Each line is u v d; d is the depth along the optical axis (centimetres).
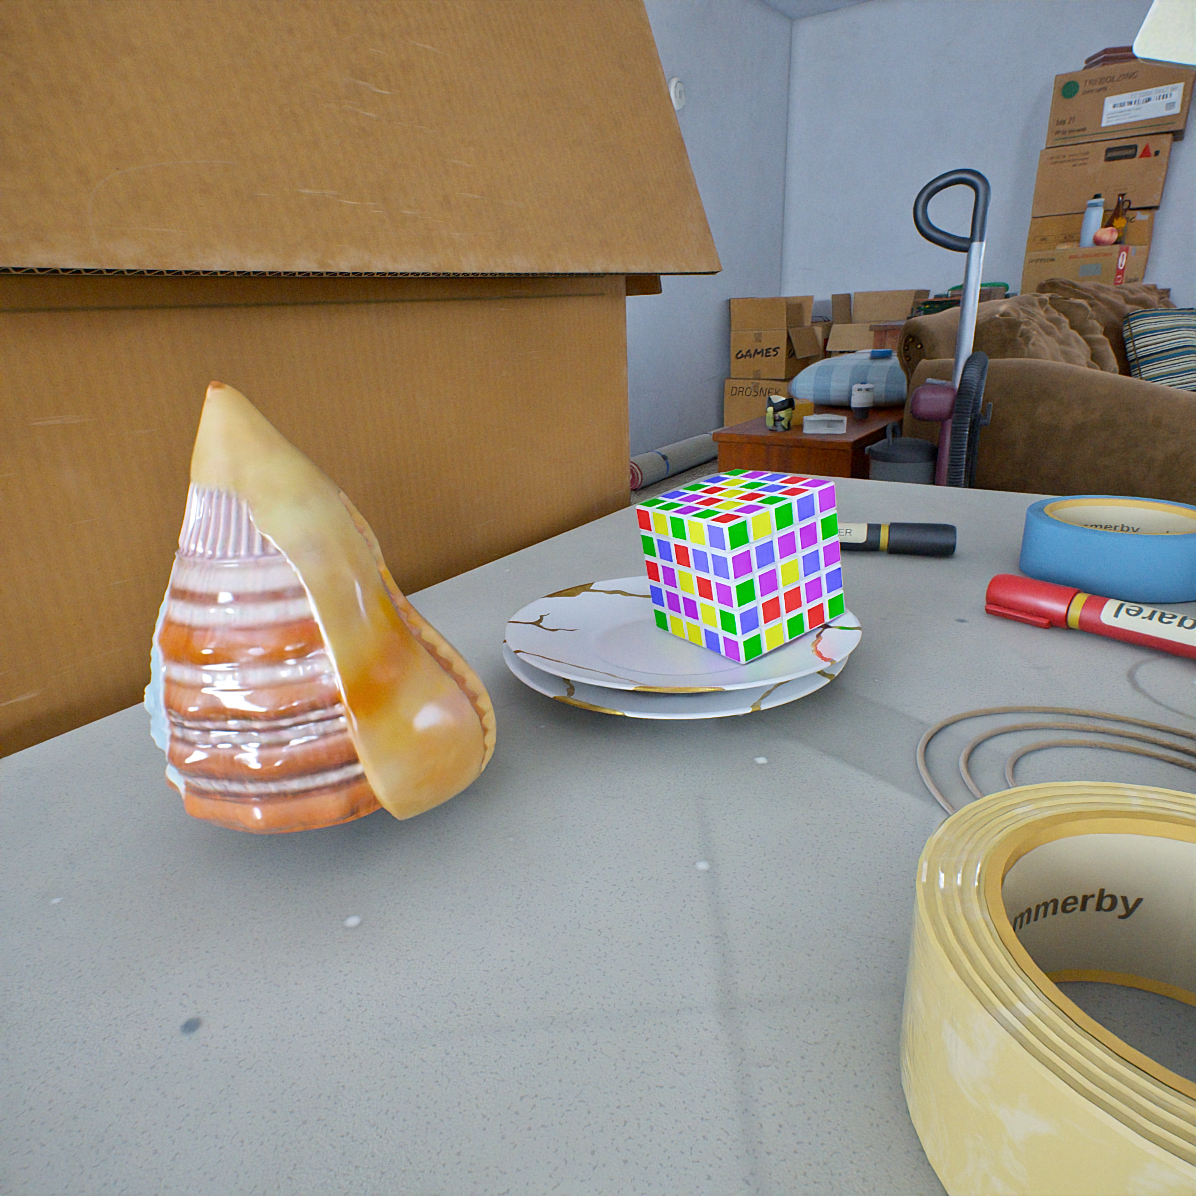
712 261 68.3
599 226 56.4
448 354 58.3
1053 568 46.1
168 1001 21.1
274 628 22.3
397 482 56.3
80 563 40.7
